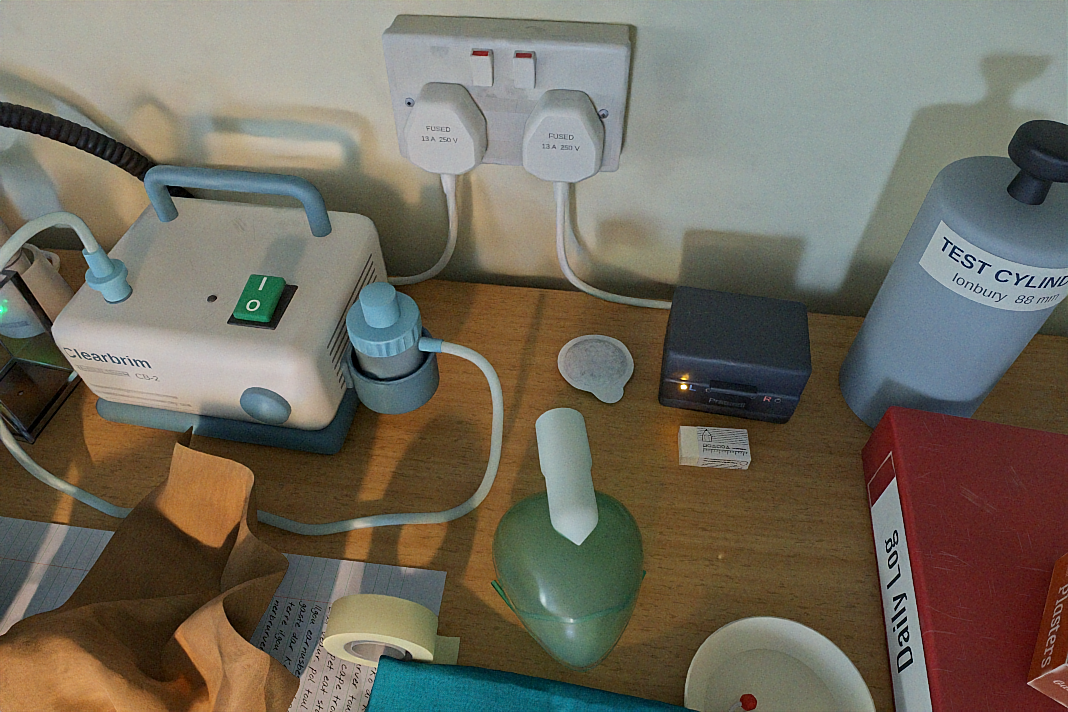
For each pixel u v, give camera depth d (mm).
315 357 394
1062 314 528
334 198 540
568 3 405
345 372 435
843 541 410
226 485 384
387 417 472
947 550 351
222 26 443
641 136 465
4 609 384
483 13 416
